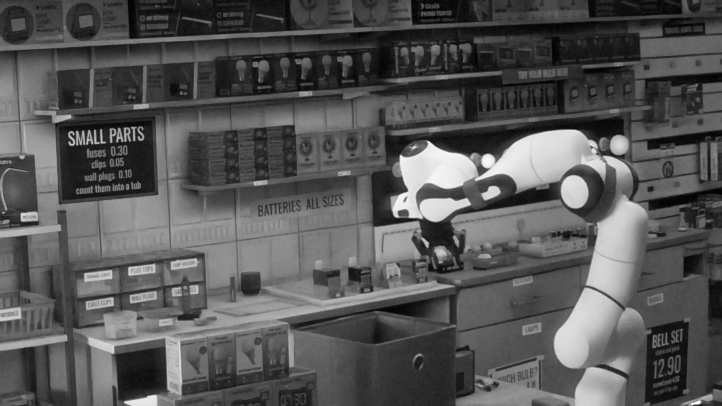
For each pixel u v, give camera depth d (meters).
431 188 3.040
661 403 5.866
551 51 6.020
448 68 5.729
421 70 5.669
